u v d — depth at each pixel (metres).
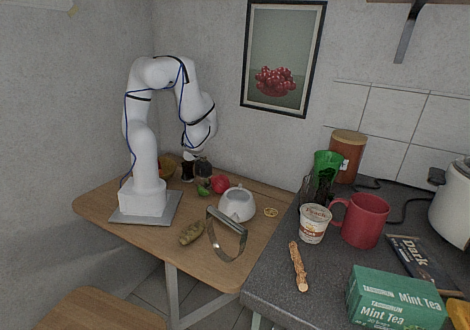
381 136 0.821
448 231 0.586
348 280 0.456
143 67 0.709
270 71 0.914
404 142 0.797
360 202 0.608
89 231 1.072
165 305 1.368
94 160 1.006
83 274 1.103
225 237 0.799
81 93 0.892
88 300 0.889
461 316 0.415
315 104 0.890
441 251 0.581
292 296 0.455
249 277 0.484
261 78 0.938
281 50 0.871
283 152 1.013
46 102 0.802
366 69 0.783
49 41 0.766
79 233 1.032
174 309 1.031
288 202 0.988
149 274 1.531
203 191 0.958
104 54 0.929
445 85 0.710
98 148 1.008
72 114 0.884
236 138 1.092
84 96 0.904
